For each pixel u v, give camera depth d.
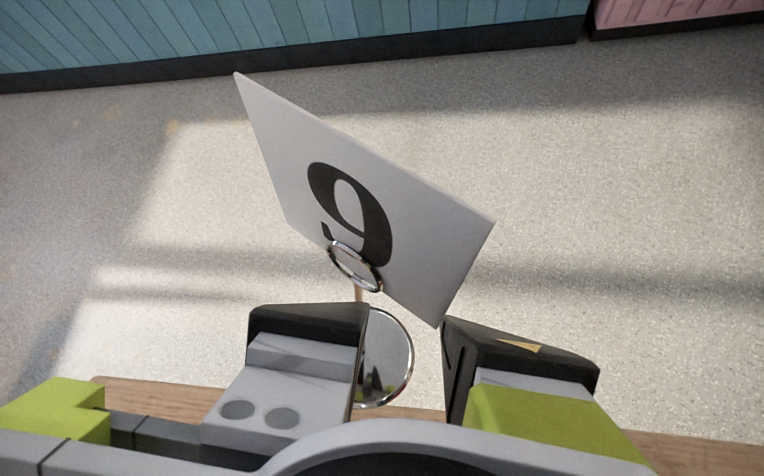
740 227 1.031
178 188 1.479
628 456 0.053
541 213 1.155
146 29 1.543
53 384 0.083
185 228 1.388
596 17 1.322
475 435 0.052
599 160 1.193
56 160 1.688
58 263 1.432
